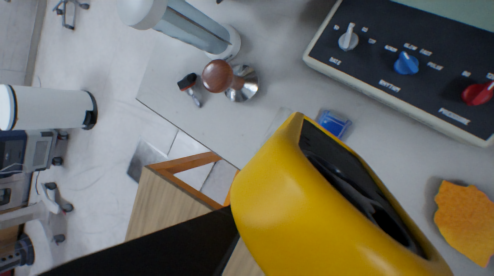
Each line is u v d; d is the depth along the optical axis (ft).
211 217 0.181
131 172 6.170
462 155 0.744
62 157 8.373
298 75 1.048
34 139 7.078
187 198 1.710
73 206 8.142
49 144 7.562
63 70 7.980
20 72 9.052
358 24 0.774
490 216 0.688
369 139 0.904
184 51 1.411
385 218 0.180
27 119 5.574
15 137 6.609
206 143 1.362
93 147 7.146
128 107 6.090
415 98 0.699
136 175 6.063
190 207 1.699
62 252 8.957
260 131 1.171
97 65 6.788
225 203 4.111
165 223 1.854
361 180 0.231
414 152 0.822
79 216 7.945
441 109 0.663
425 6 0.667
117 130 6.410
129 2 0.756
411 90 0.704
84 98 6.776
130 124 6.083
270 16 1.101
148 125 5.704
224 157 1.299
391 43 0.725
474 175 0.729
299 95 1.051
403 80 0.714
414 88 0.699
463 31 0.623
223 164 4.578
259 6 1.128
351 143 0.942
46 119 5.943
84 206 7.699
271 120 1.135
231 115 1.259
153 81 1.574
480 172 0.720
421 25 0.677
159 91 1.548
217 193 4.696
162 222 1.872
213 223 0.174
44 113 5.830
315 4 0.983
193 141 4.964
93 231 7.485
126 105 6.131
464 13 0.618
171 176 1.930
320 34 0.850
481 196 0.699
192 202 1.685
